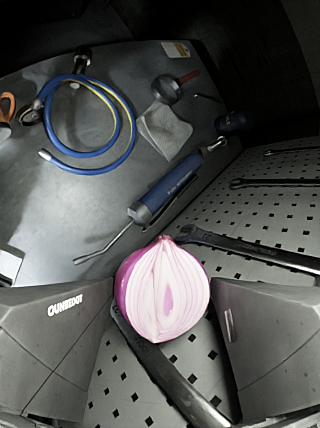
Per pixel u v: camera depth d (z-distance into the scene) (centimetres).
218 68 95.3
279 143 54.9
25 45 63.6
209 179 59.1
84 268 36.9
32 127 26.8
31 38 64.2
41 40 68.8
